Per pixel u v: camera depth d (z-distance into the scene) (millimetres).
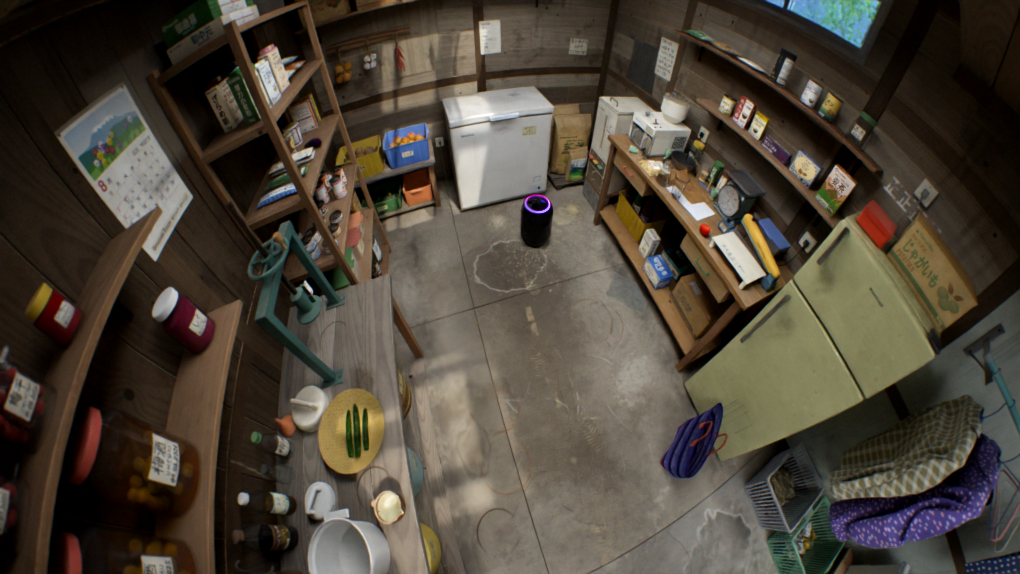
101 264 253
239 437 684
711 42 1250
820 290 791
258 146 1026
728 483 1460
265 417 853
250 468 693
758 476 1394
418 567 724
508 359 1894
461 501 1434
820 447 1232
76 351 153
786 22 885
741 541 1265
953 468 292
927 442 446
